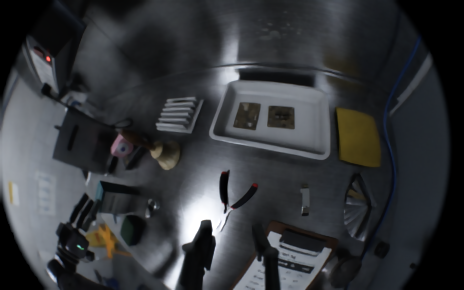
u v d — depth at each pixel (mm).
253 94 316
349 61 150
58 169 719
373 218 127
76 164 273
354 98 216
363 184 160
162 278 224
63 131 211
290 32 164
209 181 283
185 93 410
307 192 204
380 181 145
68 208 791
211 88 377
